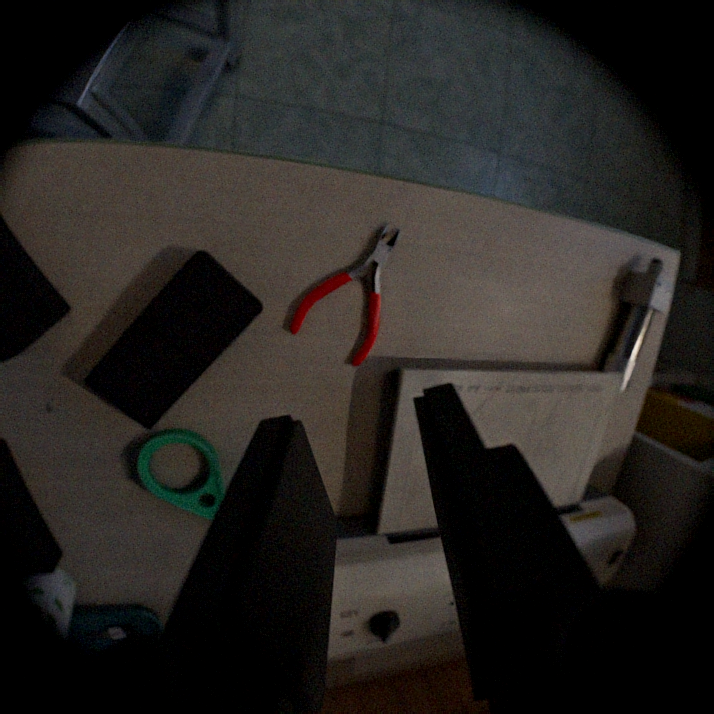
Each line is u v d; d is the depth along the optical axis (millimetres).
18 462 241
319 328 274
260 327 262
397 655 365
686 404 694
